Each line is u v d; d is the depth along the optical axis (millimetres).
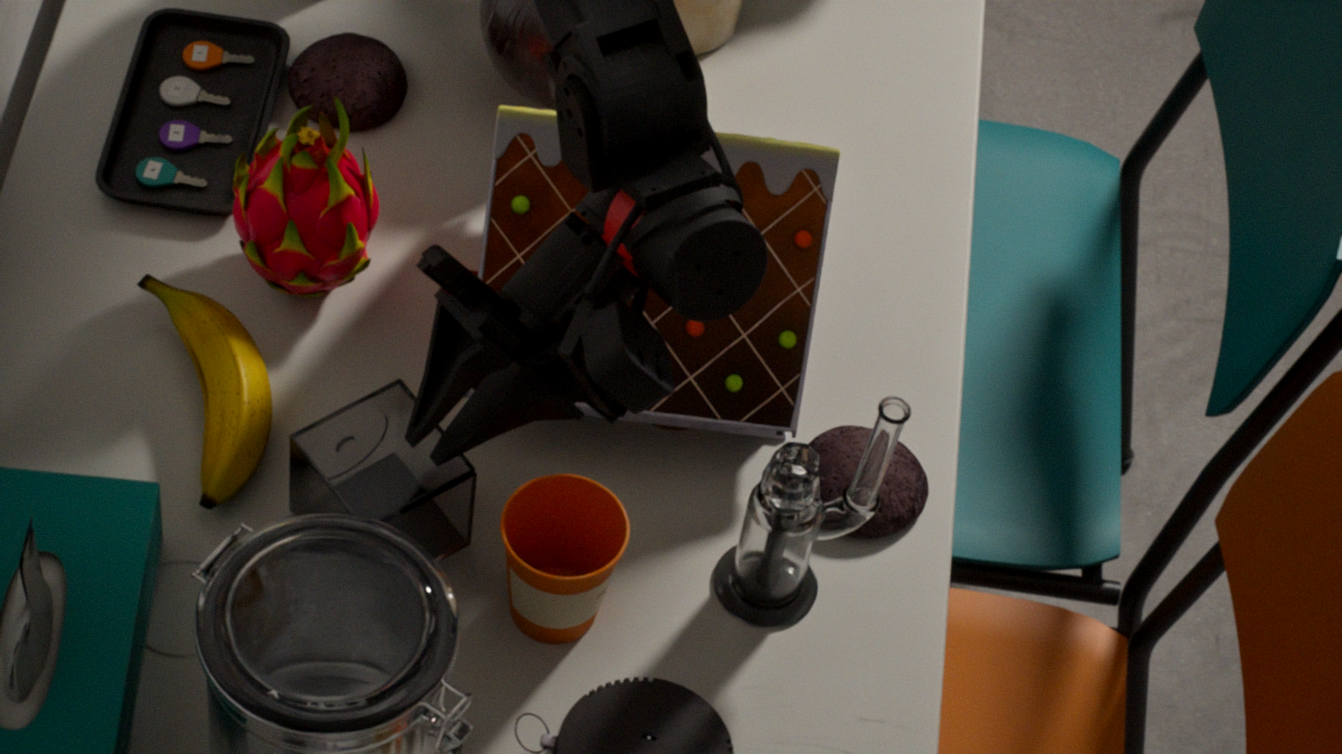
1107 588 2123
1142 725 2189
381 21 1958
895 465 1749
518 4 1843
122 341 1776
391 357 1790
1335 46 1987
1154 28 3075
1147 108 3002
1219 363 2011
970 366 2222
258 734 1485
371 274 1827
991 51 3027
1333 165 1930
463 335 1618
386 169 1880
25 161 1853
